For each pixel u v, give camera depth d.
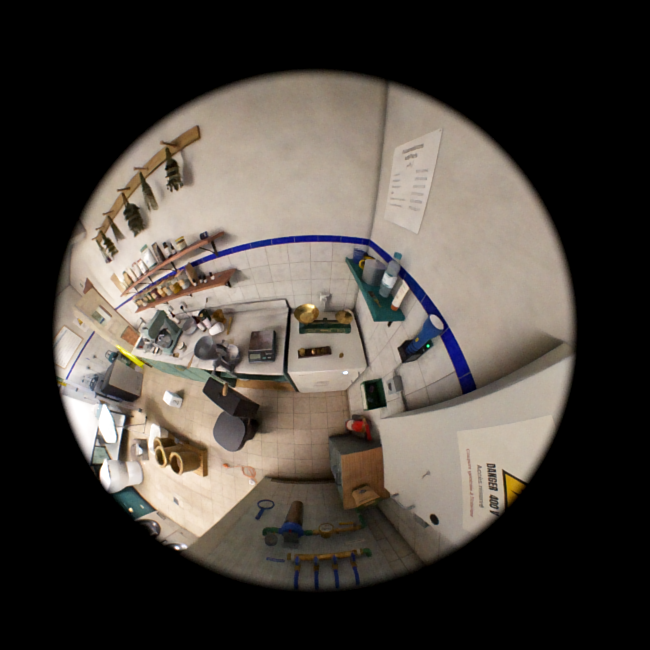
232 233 0.609
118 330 0.723
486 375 0.126
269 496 0.505
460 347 0.220
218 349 0.681
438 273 0.278
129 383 0.840
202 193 0.322
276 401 1.476
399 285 0.514
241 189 0.391
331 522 0.245
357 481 0.388
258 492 0.530
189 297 0.946
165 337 0.772
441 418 0.163
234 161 0.236
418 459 0.177
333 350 0.960
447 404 0.183
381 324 0.730
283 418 1.349
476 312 0.164
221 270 0.814
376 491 0.325
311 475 0.907
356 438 0.901
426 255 0.309
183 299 0.945
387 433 0.370
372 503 0.216
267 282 0.974
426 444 0.175
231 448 0.758
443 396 0.257
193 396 1.355
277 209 0.543
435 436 0.160
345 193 0.473
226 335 1.001
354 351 0.952
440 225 0.202
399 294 0.458
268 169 0.327
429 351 0.353
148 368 1.447
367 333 0.950
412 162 0.143
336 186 0.440
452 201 0.120
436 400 0.283
